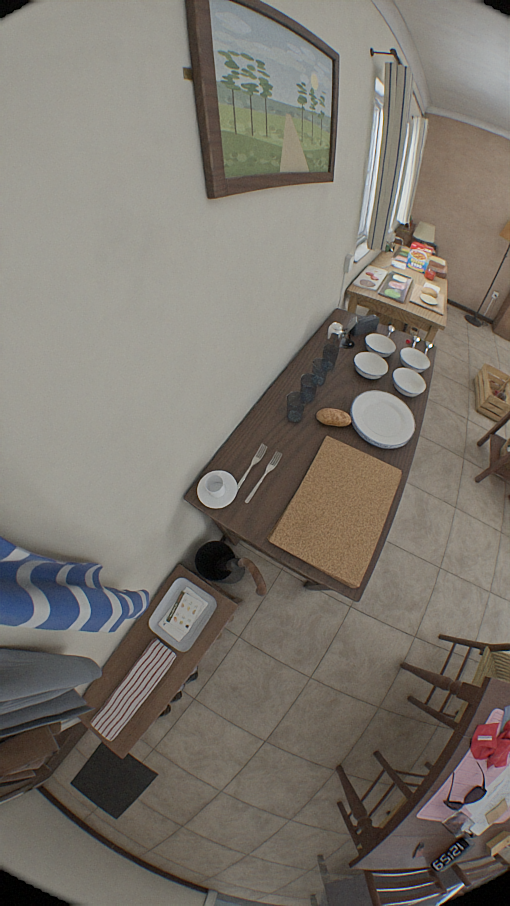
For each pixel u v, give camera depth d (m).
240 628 1.203
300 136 0.385
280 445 0.867
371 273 1.480
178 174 0.273
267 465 0.824
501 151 1.011
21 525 0.321
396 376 0.997
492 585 1.161
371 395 0.926
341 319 1.264
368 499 0.735
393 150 0.654
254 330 0.723
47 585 0.327
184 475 0.752
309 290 0.926
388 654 1.060
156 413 0.530
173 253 0.363
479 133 0.999
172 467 0.676
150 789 0.622
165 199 0.287
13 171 0.110
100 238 0.250
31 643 0.387
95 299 0.296
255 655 1.120
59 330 0.272
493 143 0.994
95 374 0.357
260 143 0.328
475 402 1.954
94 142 0.154
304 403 0.959
